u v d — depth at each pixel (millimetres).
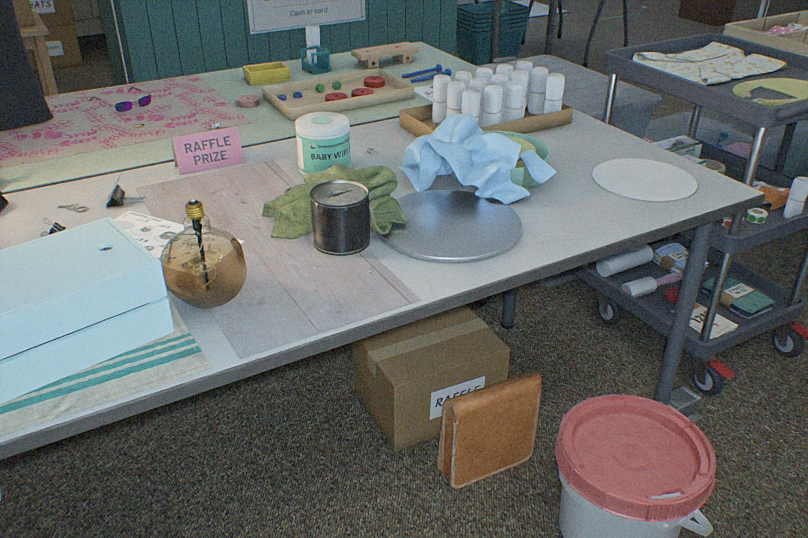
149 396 959
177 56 3379
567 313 2406
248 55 3547
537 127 1764
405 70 2191
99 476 1802
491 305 2443
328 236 1242
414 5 3868
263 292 1160
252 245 1288
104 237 1064
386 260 1249
